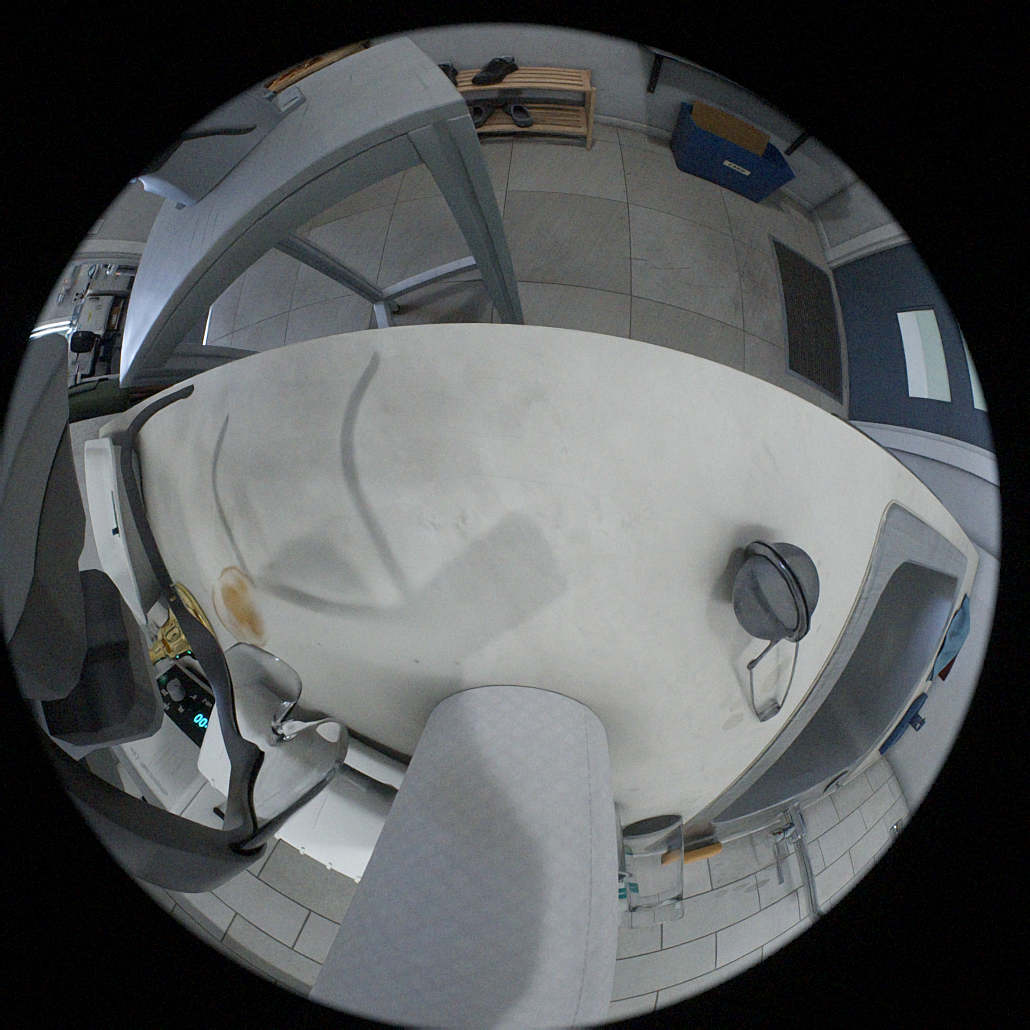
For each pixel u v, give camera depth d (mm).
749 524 119
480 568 146
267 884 140
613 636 147
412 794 108
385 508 144
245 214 80
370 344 121
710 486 118
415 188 713
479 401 123
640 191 608
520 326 112
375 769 185
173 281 95
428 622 160
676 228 647
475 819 87
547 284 817
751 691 132
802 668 136
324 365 127
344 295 900
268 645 195
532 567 142
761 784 251
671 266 715
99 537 205
